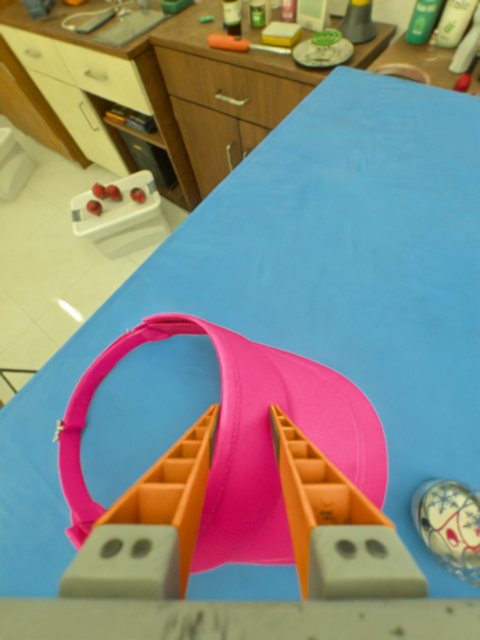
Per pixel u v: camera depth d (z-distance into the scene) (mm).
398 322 256
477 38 518
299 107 411
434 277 270
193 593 191
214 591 190
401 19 669
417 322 254
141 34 867
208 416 136
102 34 889
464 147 339
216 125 948
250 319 274
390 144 356
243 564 195
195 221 338
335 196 329
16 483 235
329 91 420
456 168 326
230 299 287
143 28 869
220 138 987
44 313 1408
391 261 283
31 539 216
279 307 276
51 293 1457
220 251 314
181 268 311
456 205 304
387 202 316
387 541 57
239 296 287
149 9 957
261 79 714
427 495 177
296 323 267
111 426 246
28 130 1907
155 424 243
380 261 285
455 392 225
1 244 1662
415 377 234
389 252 288
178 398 250
